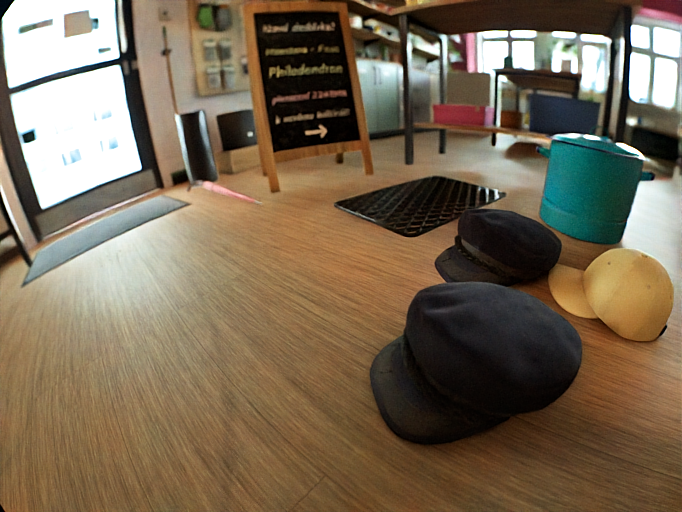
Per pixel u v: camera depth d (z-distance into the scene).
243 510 0.207
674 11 1.500
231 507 0.208
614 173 0.515
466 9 0.976
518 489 0.204
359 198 1.028
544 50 3.577
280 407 0.323
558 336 0.248
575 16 0.761
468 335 0.245
